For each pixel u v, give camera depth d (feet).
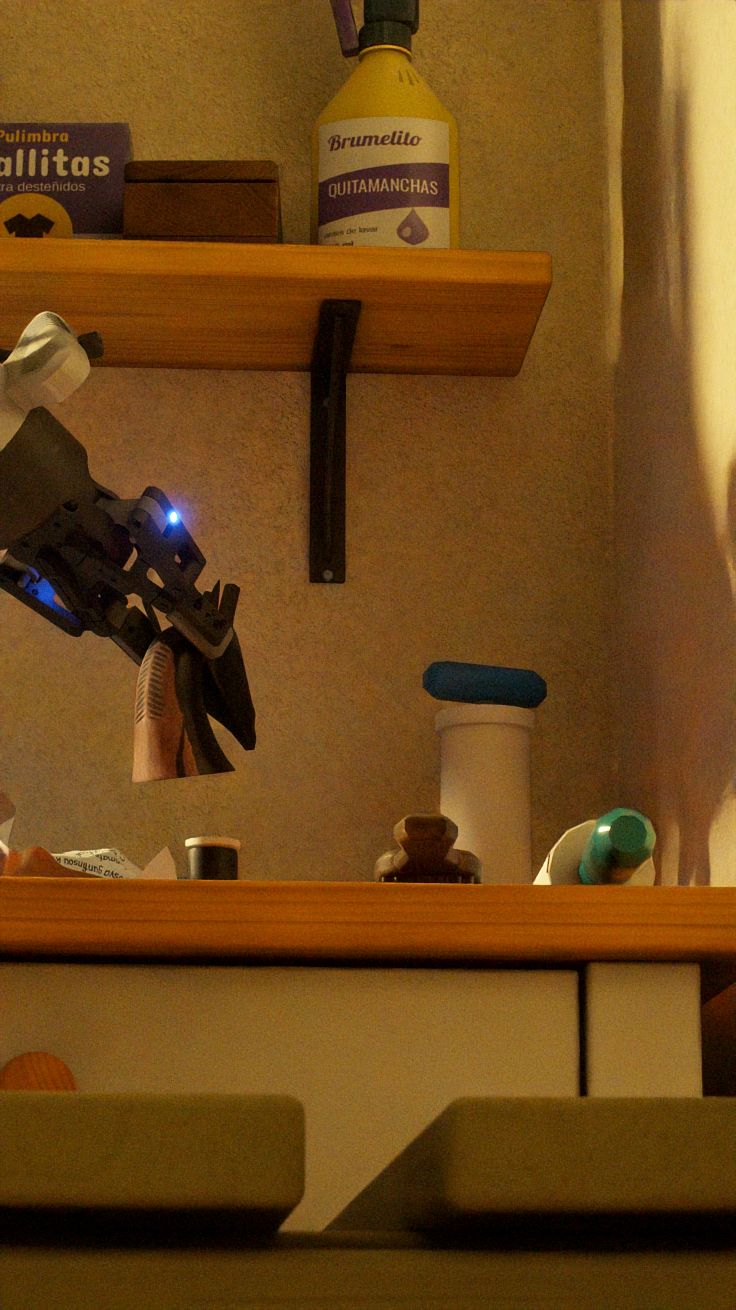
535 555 6.440
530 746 6.345
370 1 6.400
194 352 6.370
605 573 6.441
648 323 6.082
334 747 6.316
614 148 6.562
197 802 6.271
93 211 6.221
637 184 6.244
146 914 4.327
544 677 6.381
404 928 4.347
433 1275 1.086
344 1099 4.404
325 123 6.328
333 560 6.391
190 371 6.482
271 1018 4.424
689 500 5.592
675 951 4.380
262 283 5.983
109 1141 1.076
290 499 6.432
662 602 5.864
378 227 6.230
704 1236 1.215
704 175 5.486
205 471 6.434
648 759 5.991
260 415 6.470
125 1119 1.078
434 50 6.691
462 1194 1.081
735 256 5.185
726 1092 5.122
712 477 5.368
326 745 6.316
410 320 6.182
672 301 5.806
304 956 4.430
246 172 6.027
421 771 6.317
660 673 5.872
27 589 5.662
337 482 6.430
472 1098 1.091
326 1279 1.083
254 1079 4.402
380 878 4.798
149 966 4.431
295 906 4.344
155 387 6.469
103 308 6.118
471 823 5.852
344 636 6.372
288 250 5.967
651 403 6.031
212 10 6.678
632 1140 1.089
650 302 6.062
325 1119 4.395
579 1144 1.087
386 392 6.501
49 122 6.591
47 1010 4.404
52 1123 1.076
